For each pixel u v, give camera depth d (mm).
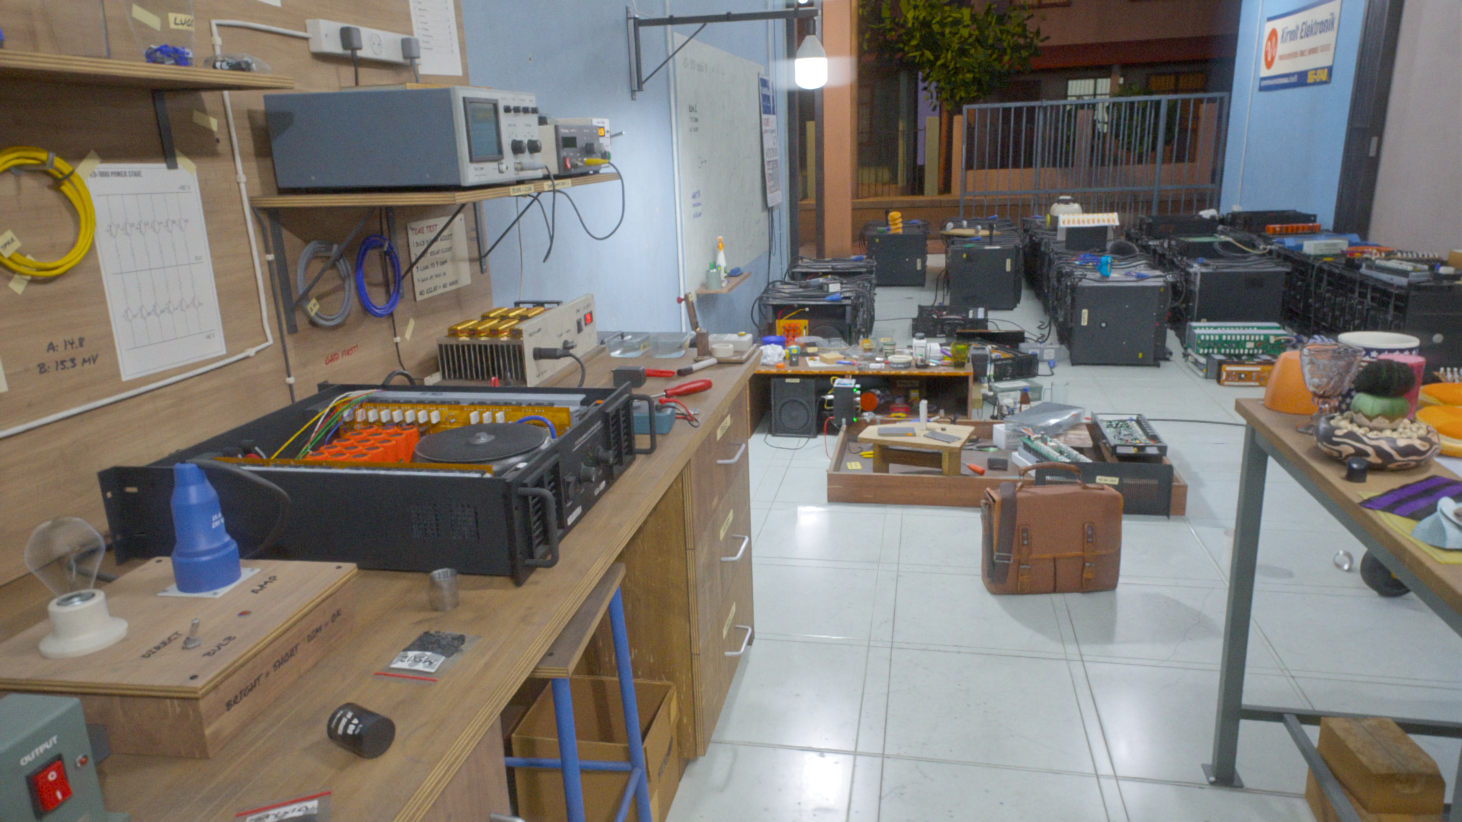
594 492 1502
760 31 6847
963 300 7845
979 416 4891
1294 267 6604
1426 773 1836
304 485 1285
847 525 3586
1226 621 2076
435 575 1196
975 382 4657
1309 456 1623
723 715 2437
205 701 908
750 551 2677
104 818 802
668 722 2045
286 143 1729
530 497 1242
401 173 1700
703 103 5168
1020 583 2962
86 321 1419
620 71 3821
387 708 986
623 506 1503
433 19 2362
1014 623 2840
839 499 3804
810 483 4031
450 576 1204
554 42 3158
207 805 854
